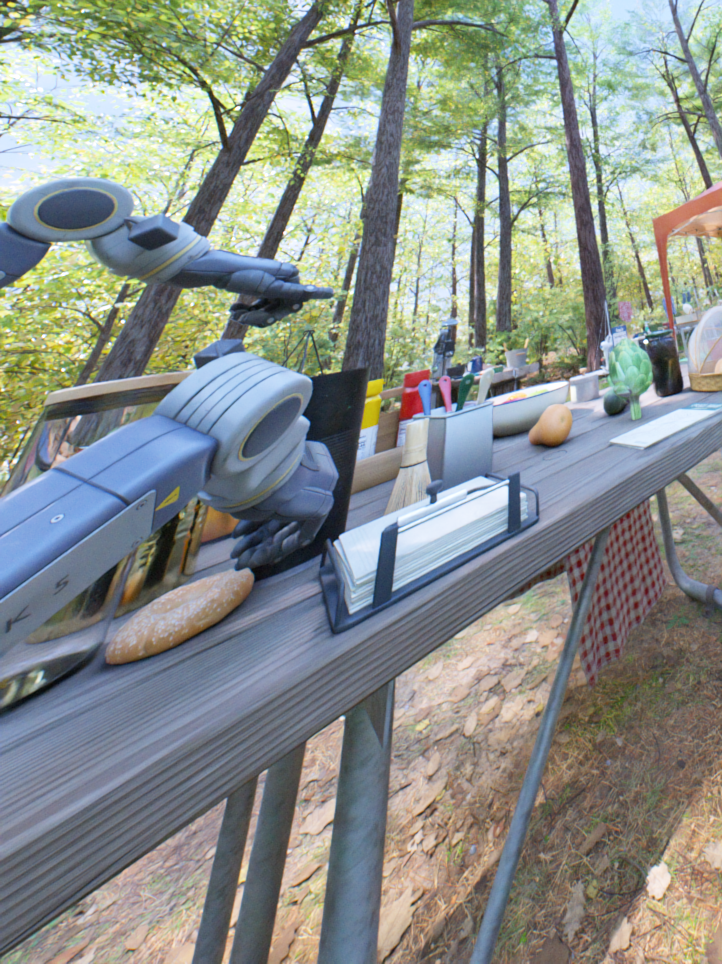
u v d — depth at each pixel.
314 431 0.451
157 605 0.335
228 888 0.607
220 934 0.588
